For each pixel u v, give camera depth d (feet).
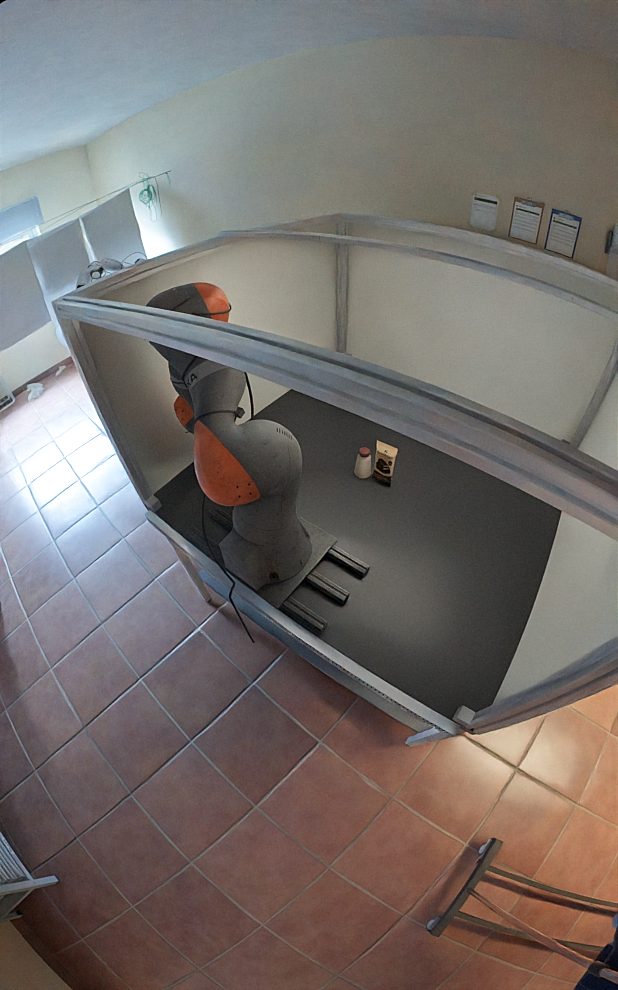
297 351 1.251
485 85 3.054
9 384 11.394
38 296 7.584
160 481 4.286
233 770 4.357
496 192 4.498
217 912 2.824
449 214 5.296
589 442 3.811
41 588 6.281
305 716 4.921
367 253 4.680
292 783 4.245
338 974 2.128
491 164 4.160
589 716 4.402
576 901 2.318
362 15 2.240
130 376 3.280
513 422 0.940
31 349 11.478
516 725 4.547
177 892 2.981
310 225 3.966
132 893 2.845
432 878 3.138
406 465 4.471
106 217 7.874
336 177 5.860
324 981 2.038
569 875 2.686
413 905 2.875
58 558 6.783
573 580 2.371
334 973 2.144
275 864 3.412
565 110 2.681
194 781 4.207
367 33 2.875
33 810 3.434
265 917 2.821
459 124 3.875
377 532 3.829
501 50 2.358
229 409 2.486
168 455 4.213
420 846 3.504
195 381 2.485
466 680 2.767
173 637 5.756
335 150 5.387
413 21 2.257
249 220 7.738
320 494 4.195
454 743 4.500
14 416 10.814
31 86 2.257
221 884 3.150
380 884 3.158
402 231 4.137
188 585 6.426
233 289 3.774
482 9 1.499
